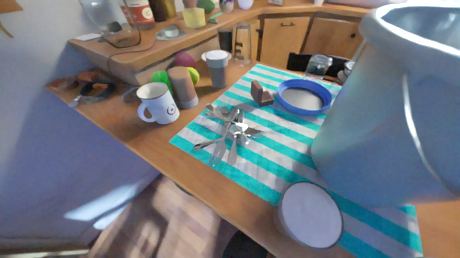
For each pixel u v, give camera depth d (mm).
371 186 218
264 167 333
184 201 1117
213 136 388
